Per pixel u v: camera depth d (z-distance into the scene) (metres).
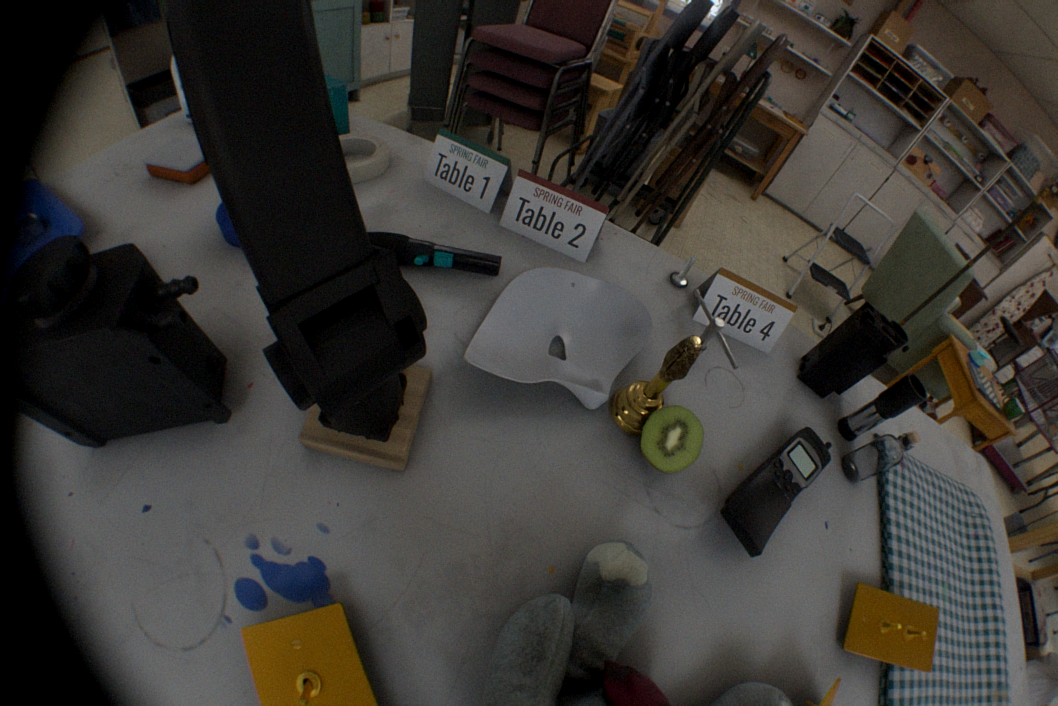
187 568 0.133
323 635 0.143
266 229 0.099
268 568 0.161
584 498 0.276
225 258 0.265
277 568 0.164
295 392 0.131
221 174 0.080
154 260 0.225
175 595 0.120
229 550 0.155
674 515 0.292
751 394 0.410
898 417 0.507
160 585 0.117
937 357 1.490
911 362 1.711
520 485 0.265
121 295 0.107
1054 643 1.162
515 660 0.147
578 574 0.239
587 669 0.171
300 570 0.171
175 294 0.136
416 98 1.572
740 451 0.356
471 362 0.259
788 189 2.931
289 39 0.079
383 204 0.386
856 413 0.411
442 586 0.203
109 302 0.101
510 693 0.132
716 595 0.259
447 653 0.178
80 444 0.118
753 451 0.362
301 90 0.091
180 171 0.271
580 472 0.288
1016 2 0.922
